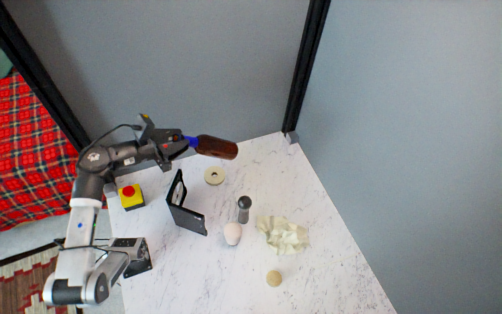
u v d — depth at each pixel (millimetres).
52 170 1352
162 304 910
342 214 1067
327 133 1004
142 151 688
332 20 811
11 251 1672
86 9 636
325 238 1040
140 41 736
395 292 898
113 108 870
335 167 1019
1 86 1533
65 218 1784
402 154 710
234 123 1126
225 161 1189
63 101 776
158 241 1011
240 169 1172
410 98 641
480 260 594
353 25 741
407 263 807
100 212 1813
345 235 1048
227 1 733
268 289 945
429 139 625
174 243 1009
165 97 906
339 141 949
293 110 1125
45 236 1723
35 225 1755
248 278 960
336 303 932
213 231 1037
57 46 675
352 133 872
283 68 986
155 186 1118
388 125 726
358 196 937
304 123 1142
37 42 653
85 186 607
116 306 1549
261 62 931
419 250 749
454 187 602
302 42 910
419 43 583
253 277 962
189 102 958
